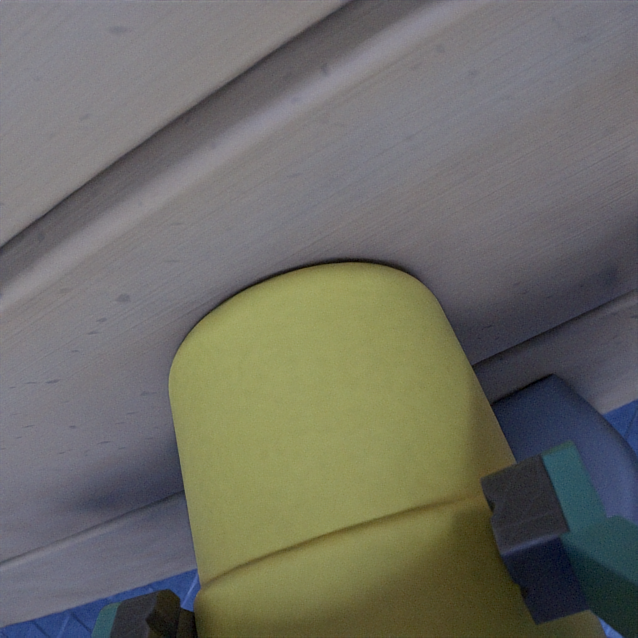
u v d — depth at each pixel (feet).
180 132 0.343
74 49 0.255
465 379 0.381
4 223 0.338
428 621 0.285
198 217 0.364
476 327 0.561
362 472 0.334
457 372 0.380
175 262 0.397
